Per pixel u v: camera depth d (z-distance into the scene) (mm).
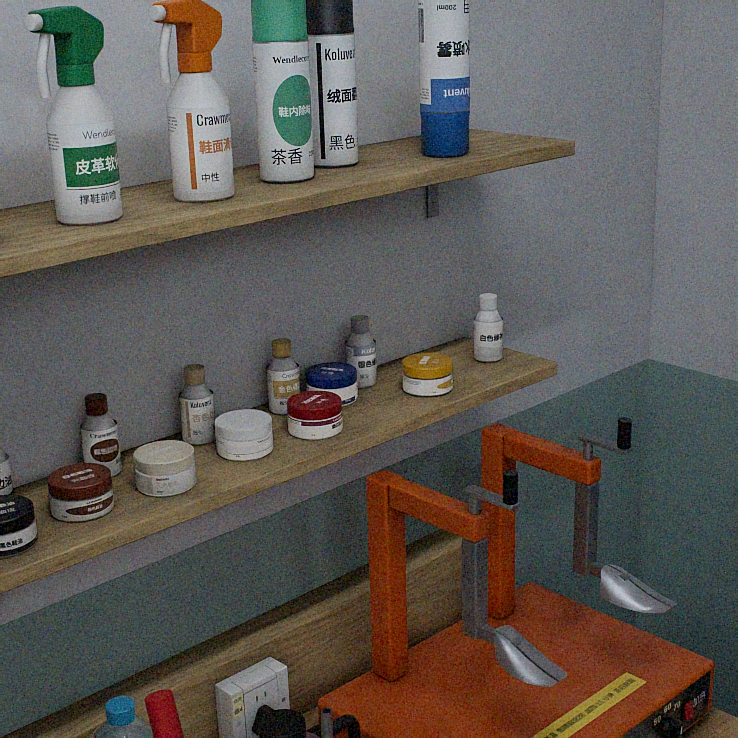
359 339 1503
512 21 1641
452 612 1736
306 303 1496
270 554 1545
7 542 1111
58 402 1284
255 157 1393
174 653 1470
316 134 1336
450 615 1734
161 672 1433
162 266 1338
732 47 1801
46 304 1249
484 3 1596
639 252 1970
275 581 1561
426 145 1395
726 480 1997
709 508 2036
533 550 1944
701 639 2116
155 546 1416
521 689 1456
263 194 1214
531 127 1716
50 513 1204
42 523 1184
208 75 1162
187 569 1455
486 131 1576
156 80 1281
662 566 2140
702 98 1859
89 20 1073
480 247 1697
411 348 1644
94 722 1342
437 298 1658
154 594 1429
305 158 1264
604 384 1980
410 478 1699
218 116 1163
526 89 1691
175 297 1359
